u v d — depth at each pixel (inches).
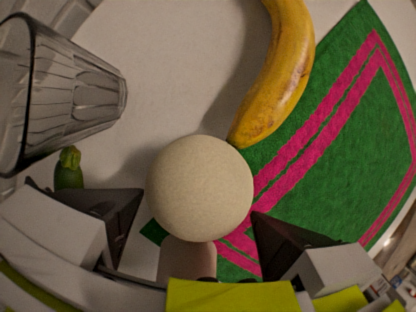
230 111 5.80
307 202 6.49
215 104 5.73
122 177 6.11
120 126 5.72
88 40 4.90
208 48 5.32
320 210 6.63
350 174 6.37
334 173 6.29
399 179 6.79
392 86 5.56
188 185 3.37
